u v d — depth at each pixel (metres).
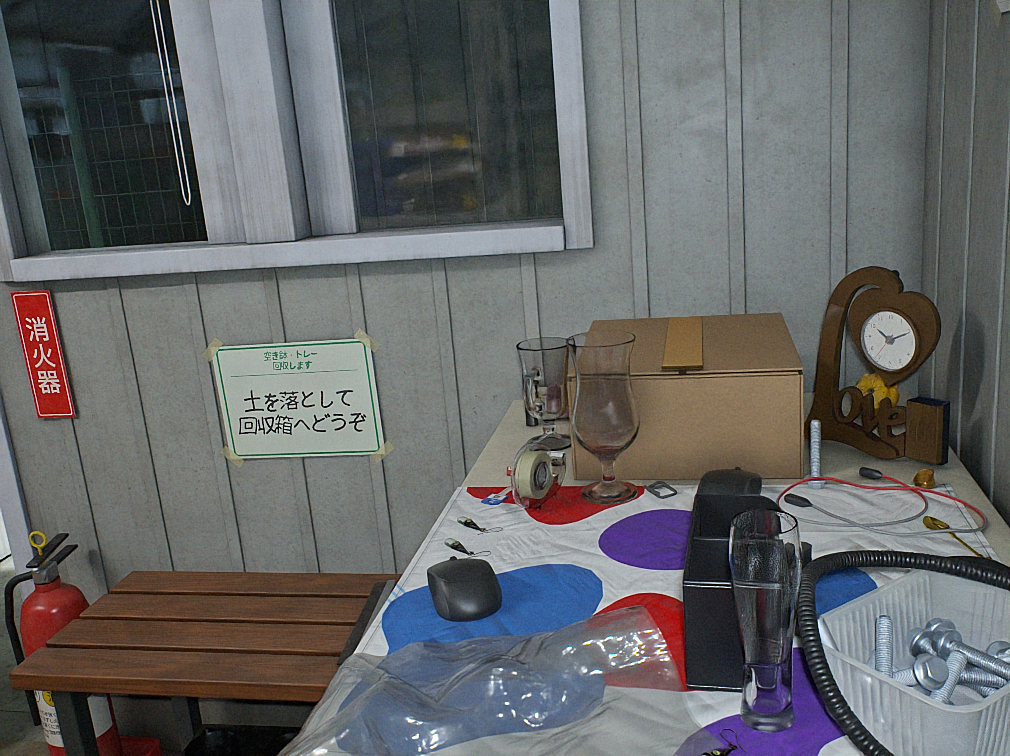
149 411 1.770
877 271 1.150
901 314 1.130
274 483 1.761
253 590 1.686
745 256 1.492
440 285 1.594
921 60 1.372
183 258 1.640
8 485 1.860
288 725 1.896
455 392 1.641
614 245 1.526
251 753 1.813
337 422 1.698
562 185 1.501
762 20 1.396
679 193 1.485
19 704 2.189
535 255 1.554
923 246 1.432
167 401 1.757
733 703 0.738
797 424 1.144
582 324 1.571
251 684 1.401
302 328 1.666
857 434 1.217
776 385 1.136
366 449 1.701
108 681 1.449
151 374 1.748
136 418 1.774
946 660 0.728
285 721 1.895
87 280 1.720
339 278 1.628
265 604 1.631
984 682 0.698
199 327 1.699
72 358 1.770
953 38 1.231
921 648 0.756
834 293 1.207
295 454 1.731
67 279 1.727
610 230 1.520
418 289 1.607
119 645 1.541
